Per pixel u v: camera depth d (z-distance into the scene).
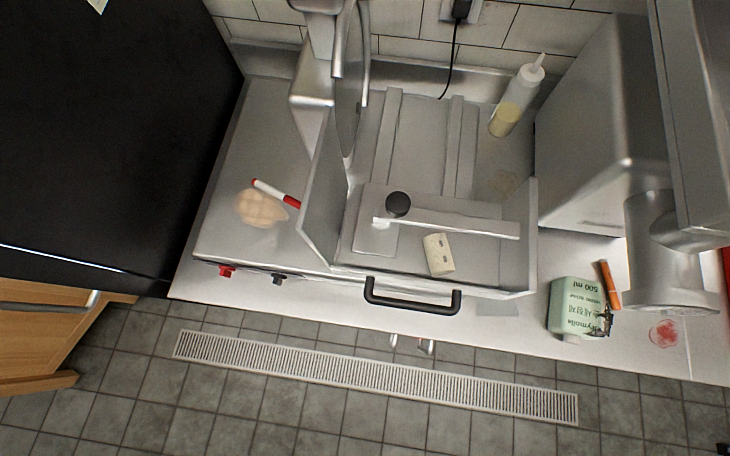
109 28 0.488
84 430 1.347
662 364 0.634
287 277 0.690
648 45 0.499
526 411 1.368
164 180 0.648
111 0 0.485
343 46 0.391
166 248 0.683
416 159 0.676
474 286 0.502
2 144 0.380
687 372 0.630
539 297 0.676
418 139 0.692
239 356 1.438
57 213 0.454
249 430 1.346
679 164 0.326
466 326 0.657
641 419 1.357
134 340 1.459
